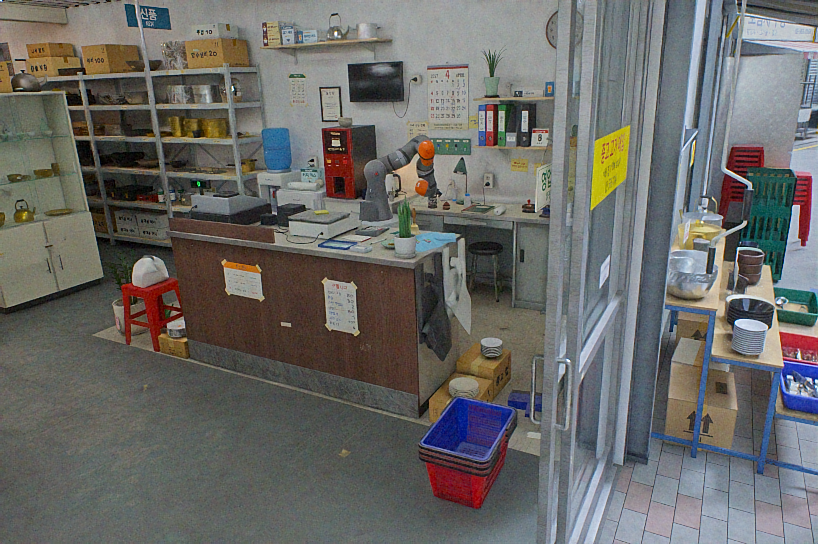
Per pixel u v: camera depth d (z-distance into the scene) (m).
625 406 2.695
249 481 2.759
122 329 4.449
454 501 2.567
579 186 1.572
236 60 5.692
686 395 2.879
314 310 3.339
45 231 5.123
